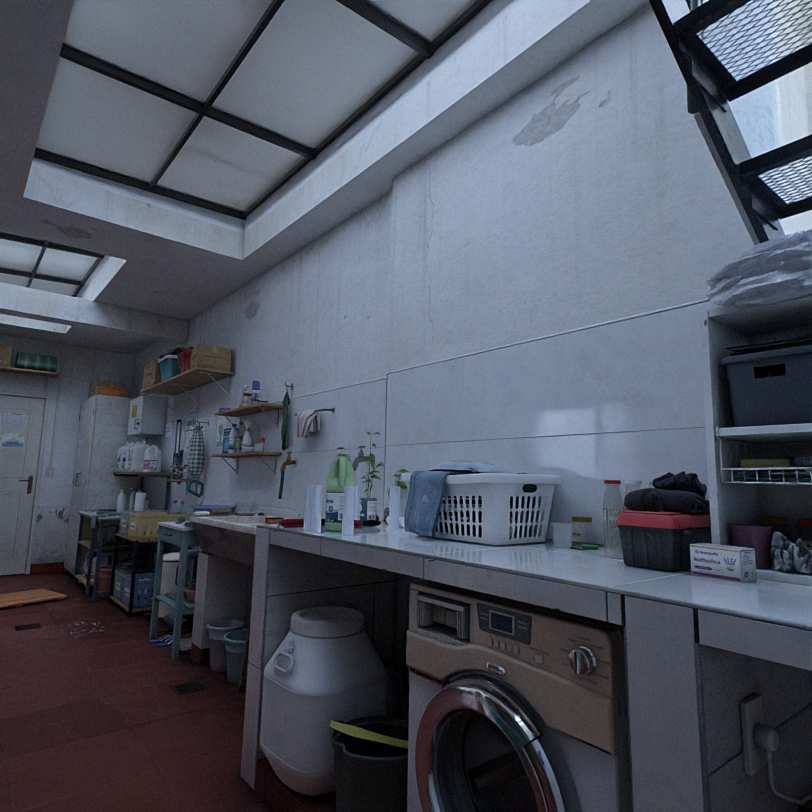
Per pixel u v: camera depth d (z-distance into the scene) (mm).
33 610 4615
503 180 2252
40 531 6372
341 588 2313
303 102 2830
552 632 1144
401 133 2581
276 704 1888
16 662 3348
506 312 2165
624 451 1718
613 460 1743
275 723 1880
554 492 1901
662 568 1252
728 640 869
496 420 2140
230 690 2946
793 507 1358
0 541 6156
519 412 2056
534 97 2168
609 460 1754
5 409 6286
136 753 2275
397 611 2484
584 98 1983
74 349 6747
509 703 1175
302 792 1806
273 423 3826
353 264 3226
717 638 881
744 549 1151
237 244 3985
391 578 2482
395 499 2191
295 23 2338
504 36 2111
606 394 1785
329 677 1828
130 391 6414
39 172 3249
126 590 4633
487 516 1678
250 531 2820
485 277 2274
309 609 2102
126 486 6136
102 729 2484
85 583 5264
